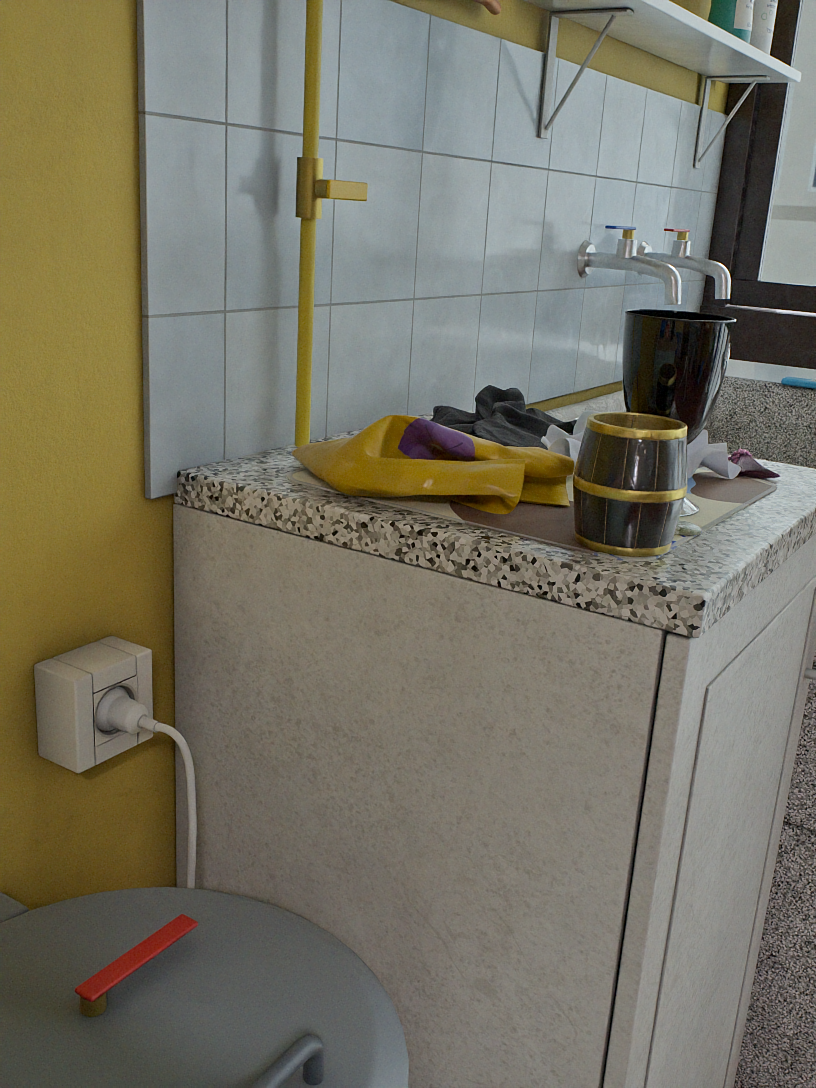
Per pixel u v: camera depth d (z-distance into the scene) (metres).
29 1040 0.635
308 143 0.925
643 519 0.734
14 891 0.869
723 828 0.909
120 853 0.967
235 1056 0.633
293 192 0.961
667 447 0.725
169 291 0.861
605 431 0.731
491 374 1.348
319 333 1.036
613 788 0.748
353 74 0.997
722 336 0.811
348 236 1.042
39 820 0.875
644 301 1.731
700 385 0.819
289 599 0.875
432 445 0.891
